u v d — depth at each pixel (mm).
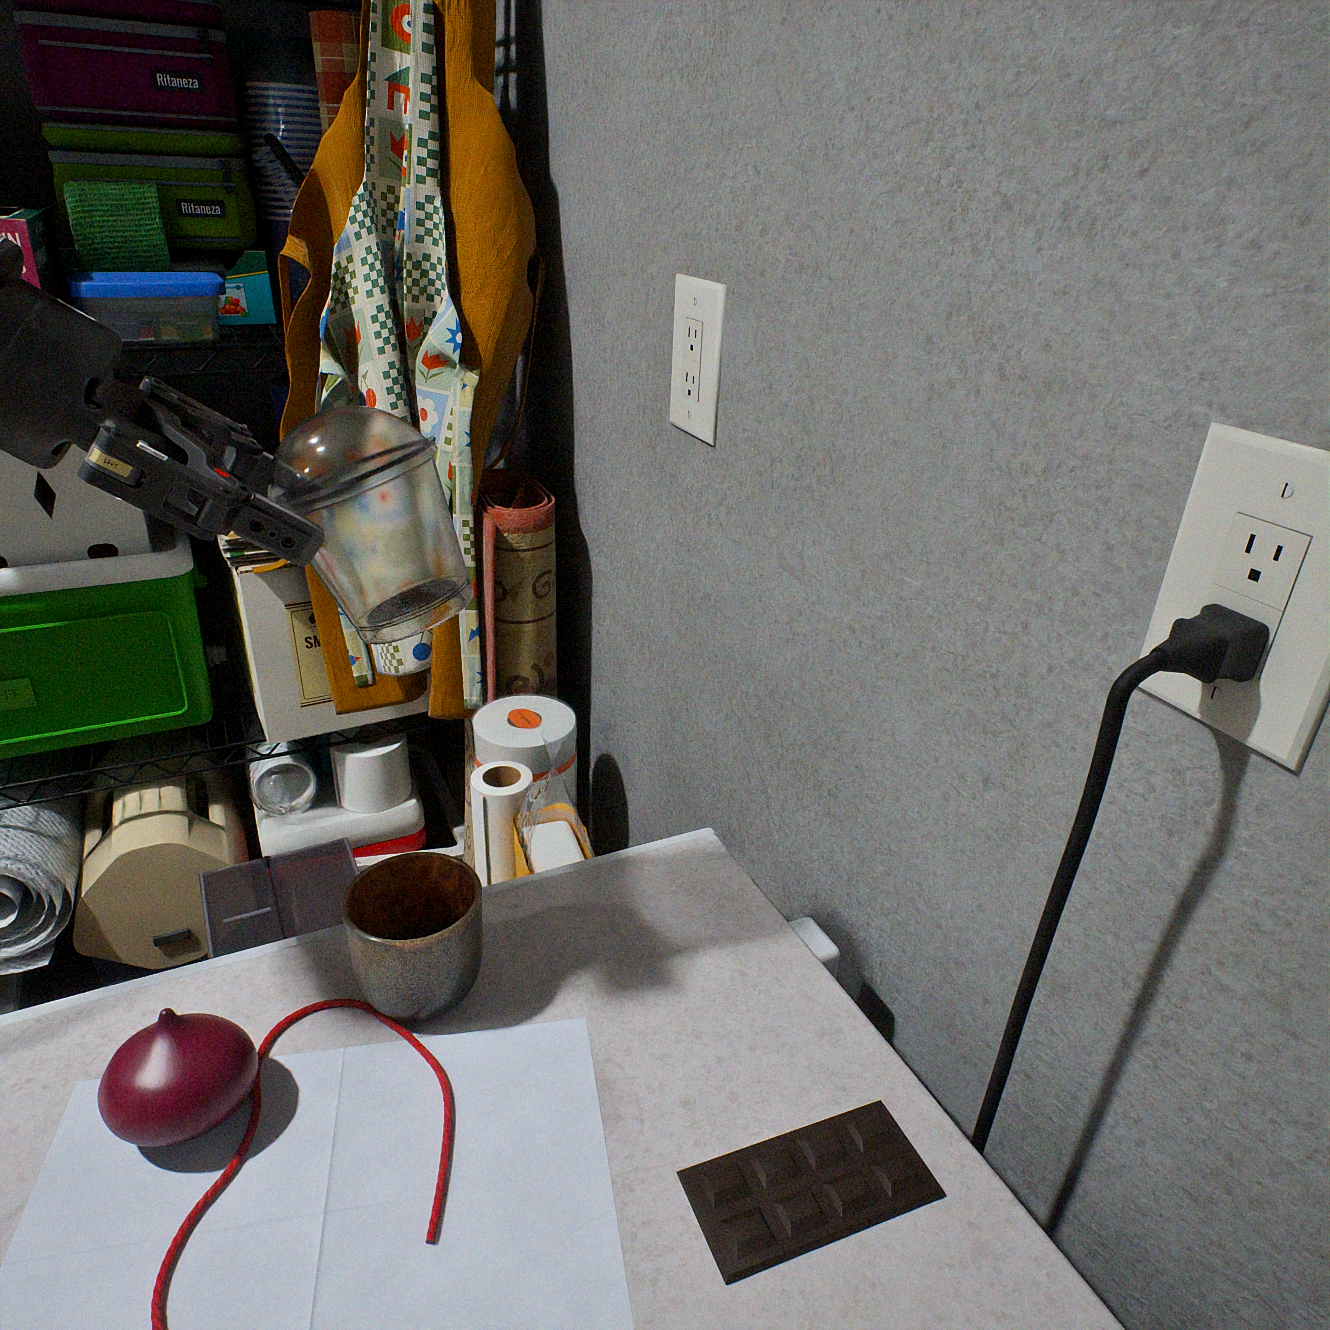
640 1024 614
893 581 657
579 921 695
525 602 1149
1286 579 408
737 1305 465
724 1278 475
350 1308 457
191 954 1332
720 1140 543
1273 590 414
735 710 901
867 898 751
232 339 1434
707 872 749
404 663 1169
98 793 1405
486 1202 505
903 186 585
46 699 1209
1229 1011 476
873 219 614
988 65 513
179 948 1320
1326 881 421
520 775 1033
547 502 1140
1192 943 488
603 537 1134
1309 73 375
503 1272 474
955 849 644
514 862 1047
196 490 432
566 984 641
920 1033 717
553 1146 535
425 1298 462
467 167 1021
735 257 770
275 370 1107
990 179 524
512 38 1131
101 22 1018
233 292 1176
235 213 1139
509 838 1030
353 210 1028
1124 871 519
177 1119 496
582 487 1169
